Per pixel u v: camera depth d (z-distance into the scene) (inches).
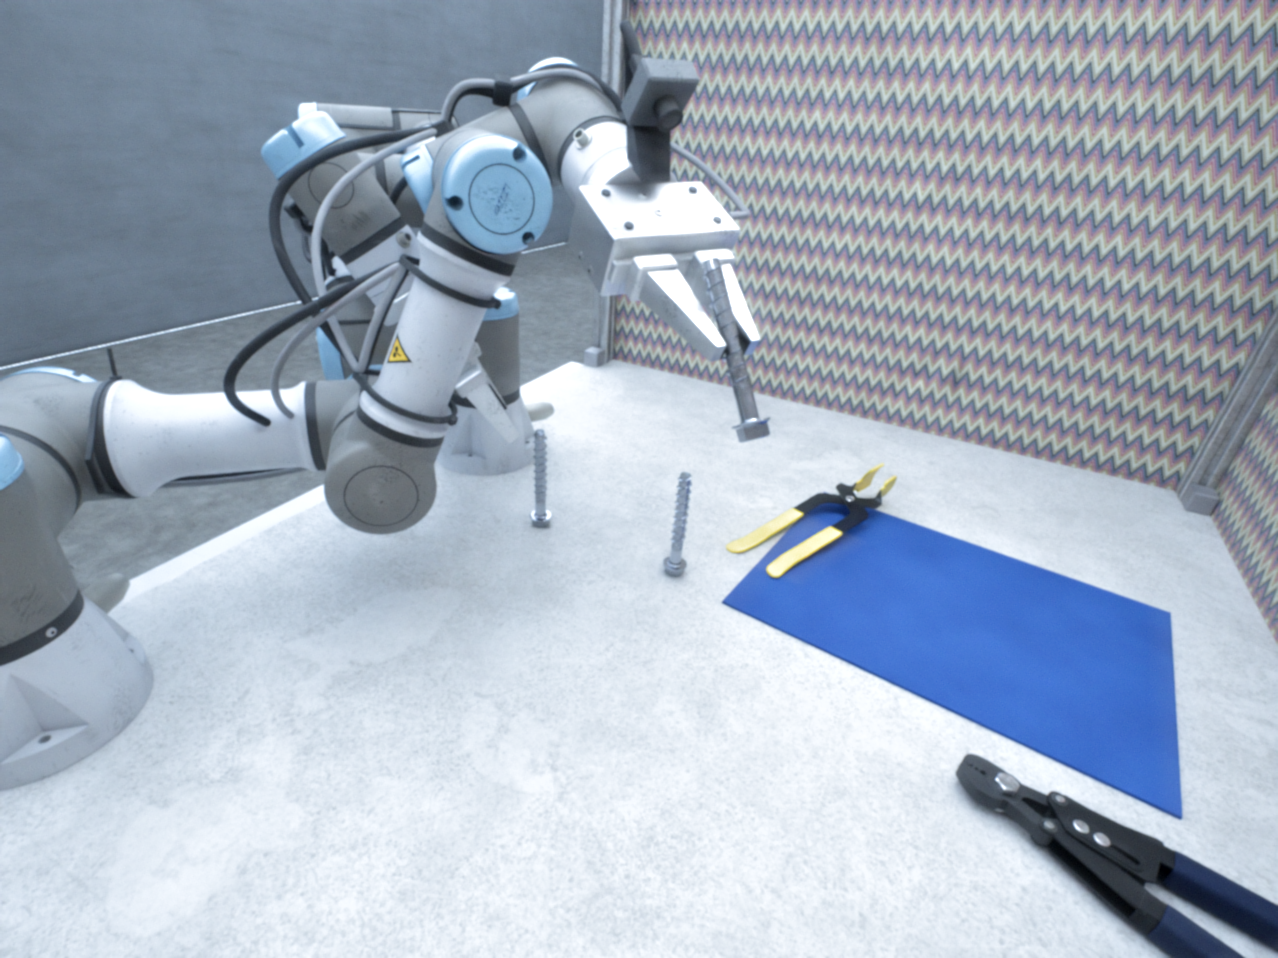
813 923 14.48
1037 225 32.11
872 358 38.44
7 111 117.79
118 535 82.80
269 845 15.26
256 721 18.24
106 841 15.12
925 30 31.03
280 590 23.08
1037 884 15.54
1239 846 16.71
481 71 214.35
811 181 36.05
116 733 17.54
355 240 20.22
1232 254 29.23
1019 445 36.65
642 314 44.36
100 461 18.13
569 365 45.64
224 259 158.80
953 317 35.54
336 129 19.57
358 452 17.14
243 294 165.38
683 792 17.10
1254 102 26.99
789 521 28.22
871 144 33.99
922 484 32.98
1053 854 15.88
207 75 144.36
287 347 17.24
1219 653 23.13
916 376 37.70
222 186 153.66
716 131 37.29
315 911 14.09
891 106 32.90
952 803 17.29
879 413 39.59
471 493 29.61
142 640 20.63
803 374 40.81
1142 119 28.78
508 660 20.81
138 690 18.21
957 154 32.44
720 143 37.46
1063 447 35.64
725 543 27.32
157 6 132.89
